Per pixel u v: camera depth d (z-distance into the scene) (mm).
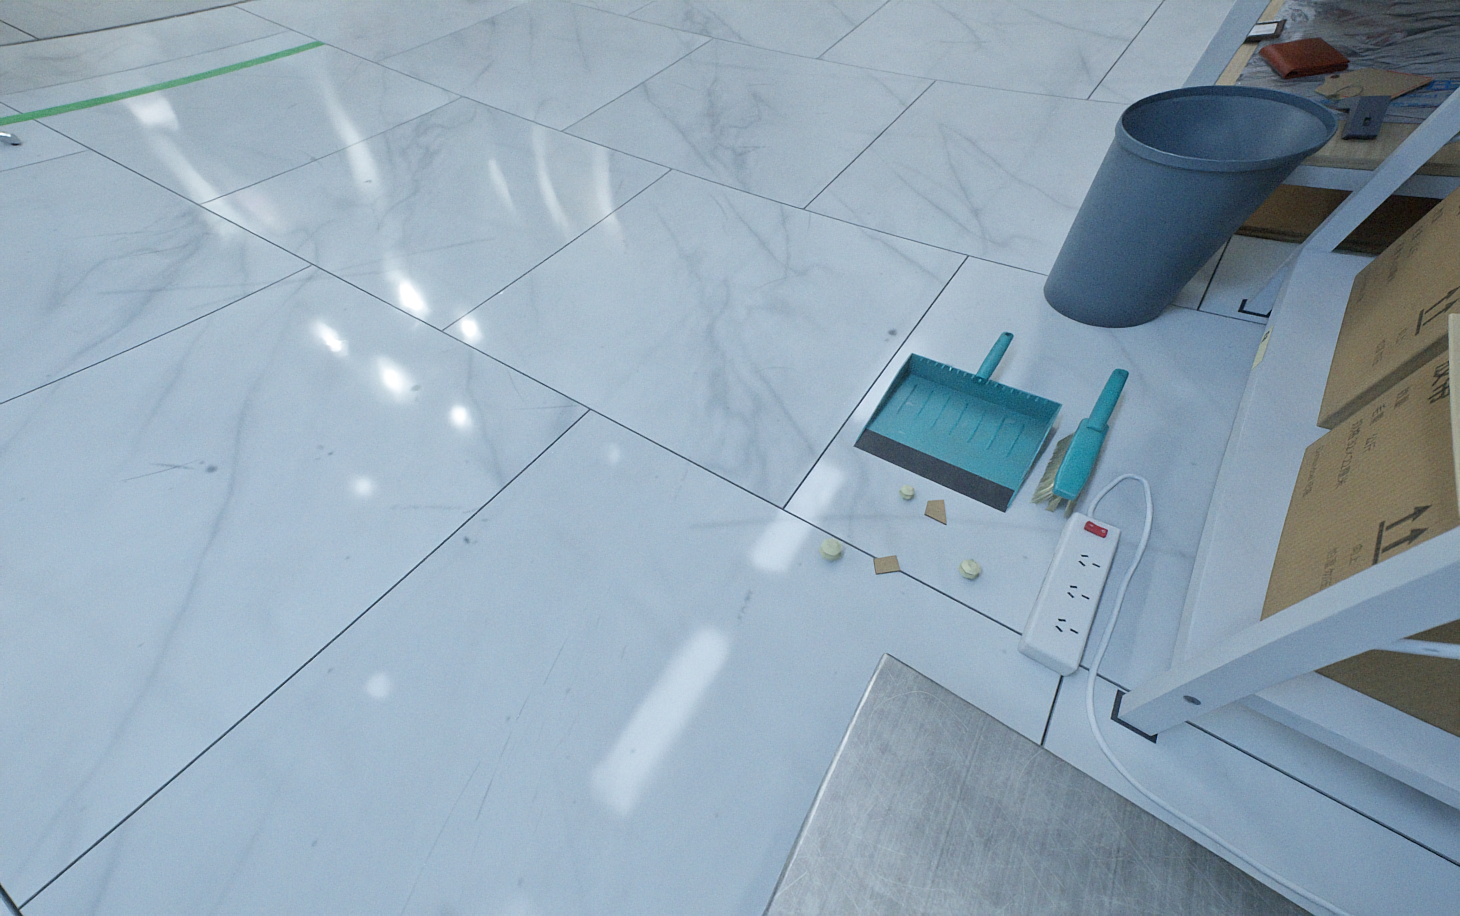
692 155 1667
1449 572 440
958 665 772
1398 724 624
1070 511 891
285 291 1317
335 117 1832
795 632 802
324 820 698
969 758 636
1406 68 1225
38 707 797
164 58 2044
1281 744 722
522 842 672
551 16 2339
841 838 596
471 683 778
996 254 1321
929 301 1233
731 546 888
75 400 1122
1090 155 1546
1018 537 884
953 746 642
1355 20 1362
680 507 935
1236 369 1076
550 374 1138
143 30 2169
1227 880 583
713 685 763
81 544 938
